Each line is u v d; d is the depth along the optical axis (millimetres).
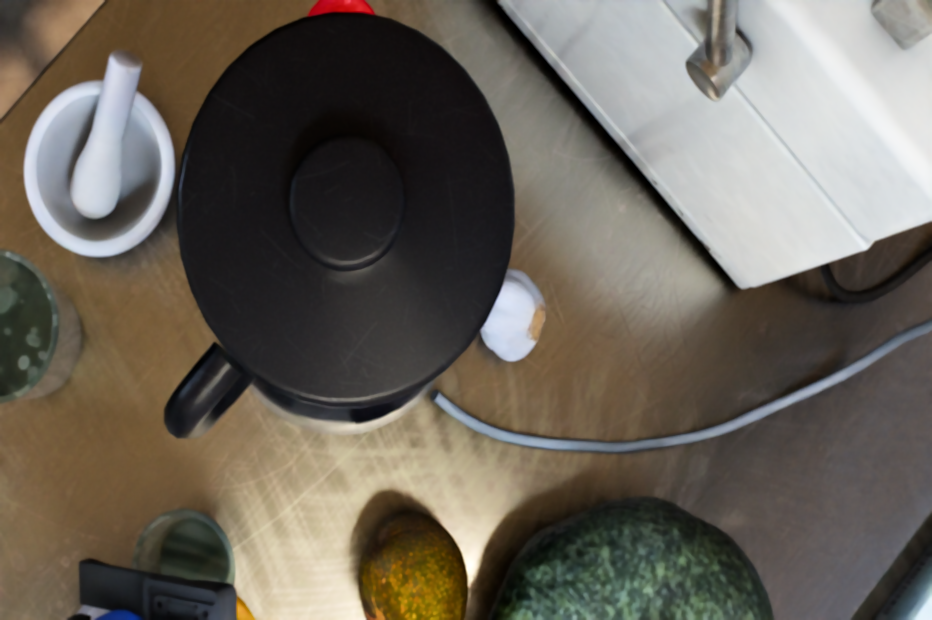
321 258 606
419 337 620
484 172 628
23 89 1828
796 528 1009
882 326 1025
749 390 1013
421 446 989
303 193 606
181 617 726
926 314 1029
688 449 1006
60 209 949
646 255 1012
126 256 978
